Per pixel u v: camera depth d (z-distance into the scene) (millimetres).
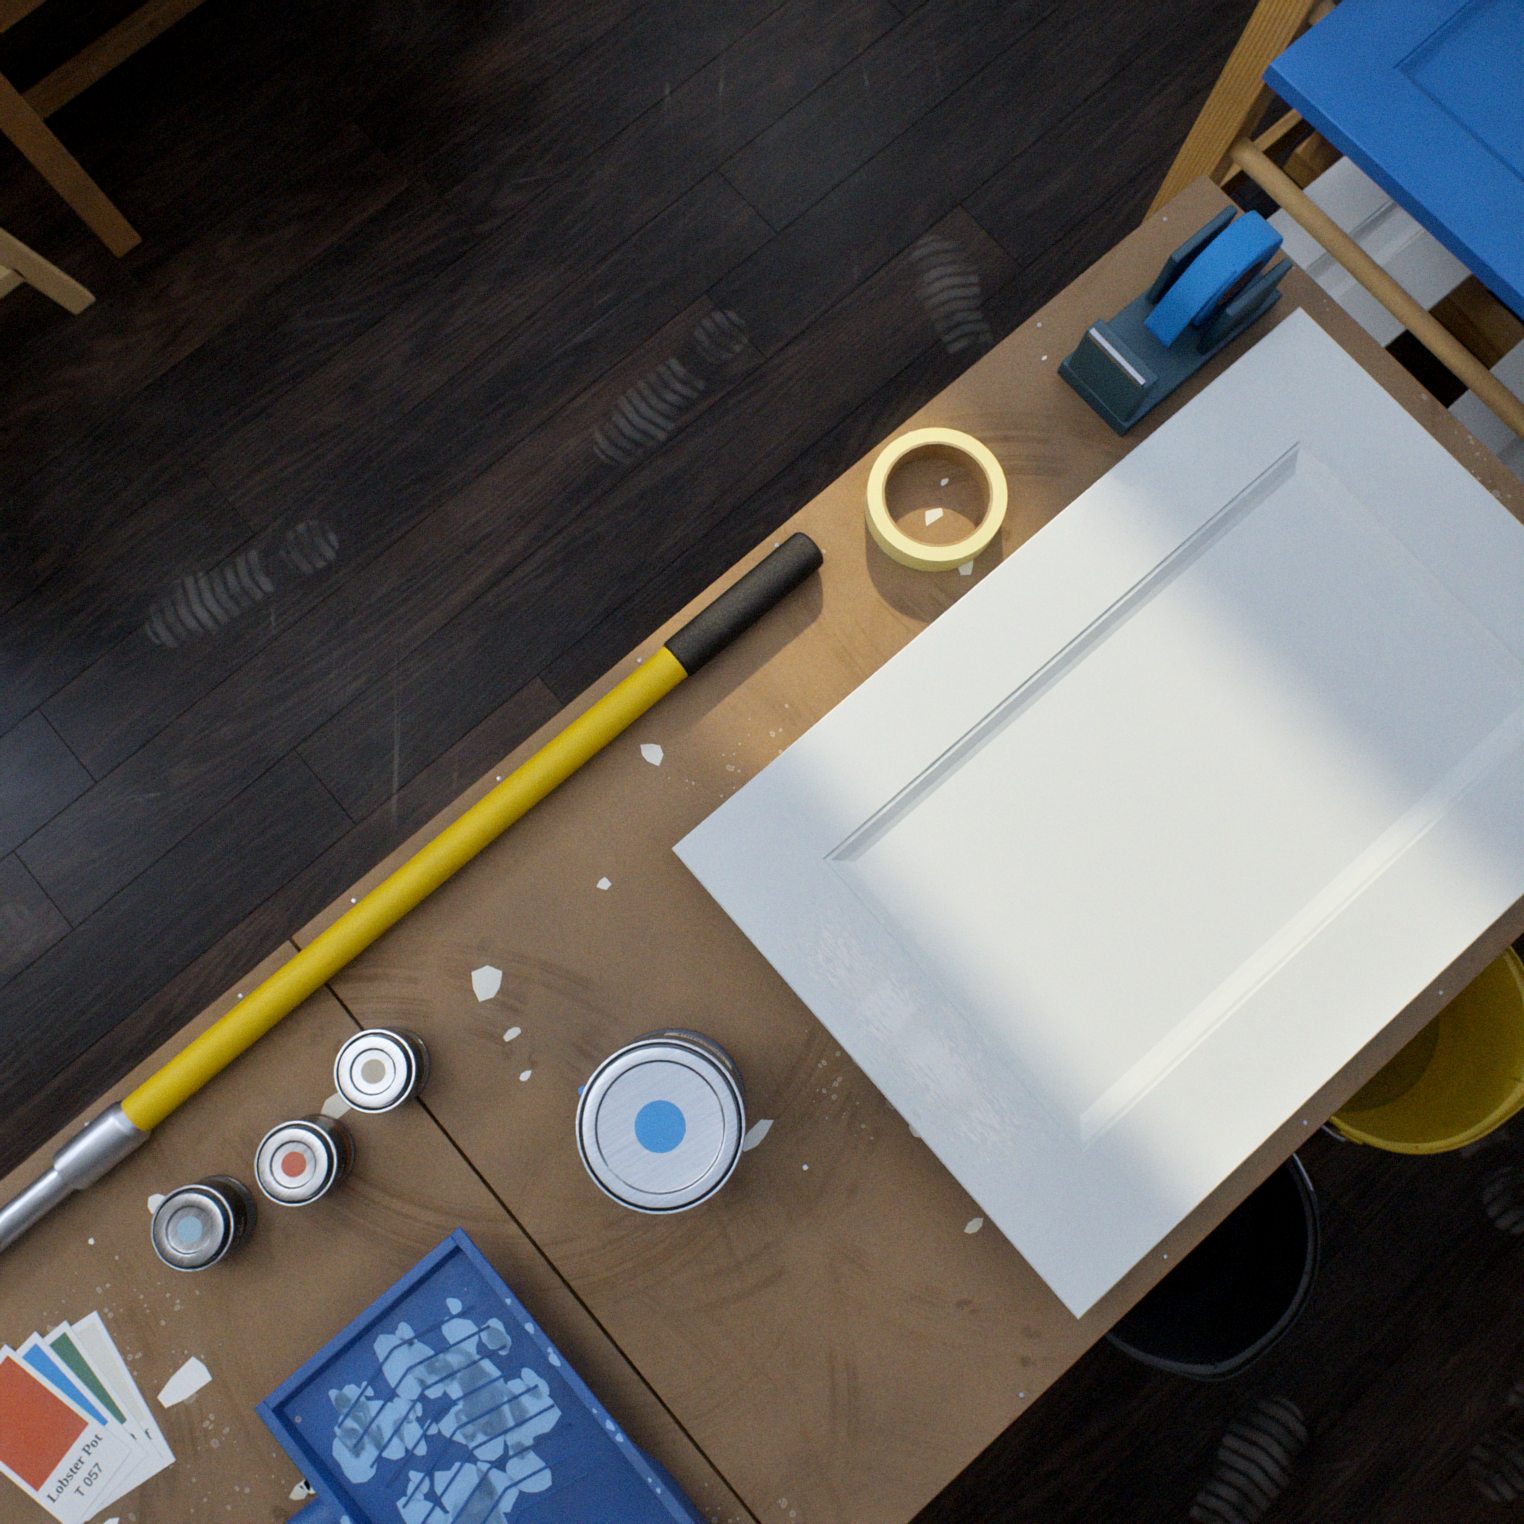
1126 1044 811
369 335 1719
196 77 1785
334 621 1653
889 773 832
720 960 848
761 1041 839
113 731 1630
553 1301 813
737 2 1802
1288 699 848
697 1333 809
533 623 1651
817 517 900
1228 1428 1486
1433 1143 1297
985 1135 793
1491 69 1034
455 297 1728
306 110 1776
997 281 1729
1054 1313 811
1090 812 836
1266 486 869
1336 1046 802
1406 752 842
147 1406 803
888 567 893
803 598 890
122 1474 794
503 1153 828
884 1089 798
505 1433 774
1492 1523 1468
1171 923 824
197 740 1627
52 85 1634
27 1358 806
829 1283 814
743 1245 818
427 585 1661
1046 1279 779
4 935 1587
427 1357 778
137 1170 827
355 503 1680
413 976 847
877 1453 797
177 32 1797
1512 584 851
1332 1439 1484
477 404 1702
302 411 1702
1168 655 853
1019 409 913
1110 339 846
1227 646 854
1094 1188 788
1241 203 1747
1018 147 1762
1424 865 820
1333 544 866
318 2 1804
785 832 826
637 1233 820
